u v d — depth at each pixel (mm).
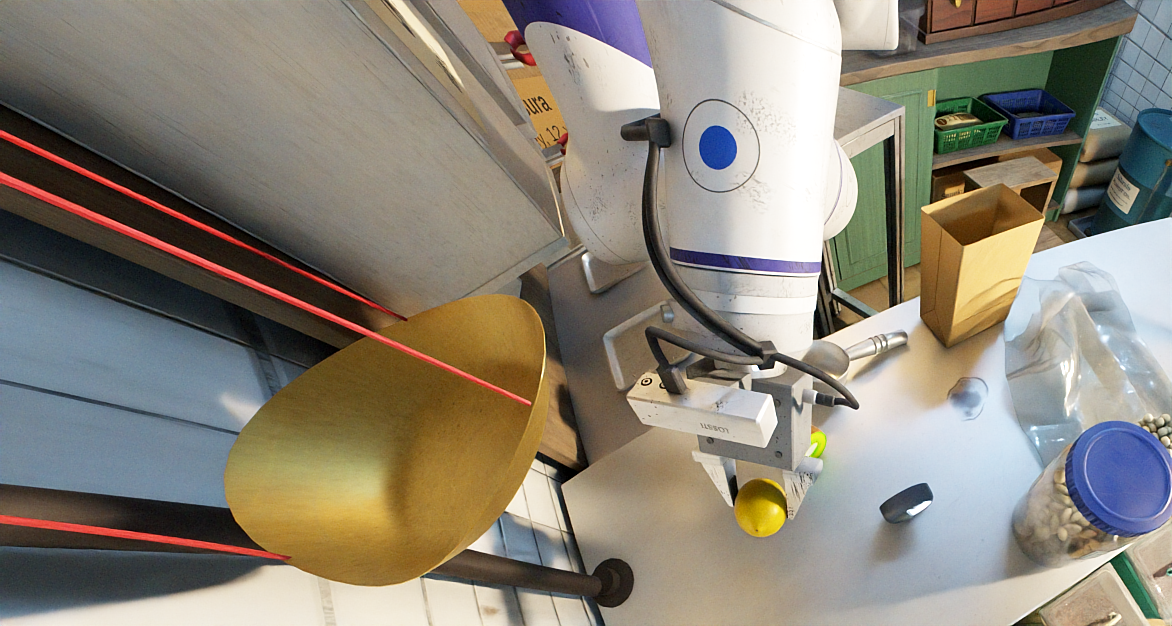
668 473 468
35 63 183
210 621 149
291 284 213
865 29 457
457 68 248
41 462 152
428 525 172
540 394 159
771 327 215
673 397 201
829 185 197
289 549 138
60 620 137
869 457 477
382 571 143
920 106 904
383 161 206
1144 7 1085
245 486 143
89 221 179
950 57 786
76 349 173
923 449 481
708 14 107
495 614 287
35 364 165
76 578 142
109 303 187
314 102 192
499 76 333
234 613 153
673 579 440
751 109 129
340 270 229
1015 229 362
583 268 577
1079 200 1610
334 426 161
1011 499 471
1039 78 1159
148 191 199
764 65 119
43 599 138
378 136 200
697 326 207
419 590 220
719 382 219
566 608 388
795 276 206
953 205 380
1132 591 850
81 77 185
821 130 155
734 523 456
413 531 169
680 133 134
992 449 484
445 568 227
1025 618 902
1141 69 1165
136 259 186
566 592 369
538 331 172
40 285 180
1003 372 509
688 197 155
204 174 200
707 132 133
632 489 462
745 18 108
